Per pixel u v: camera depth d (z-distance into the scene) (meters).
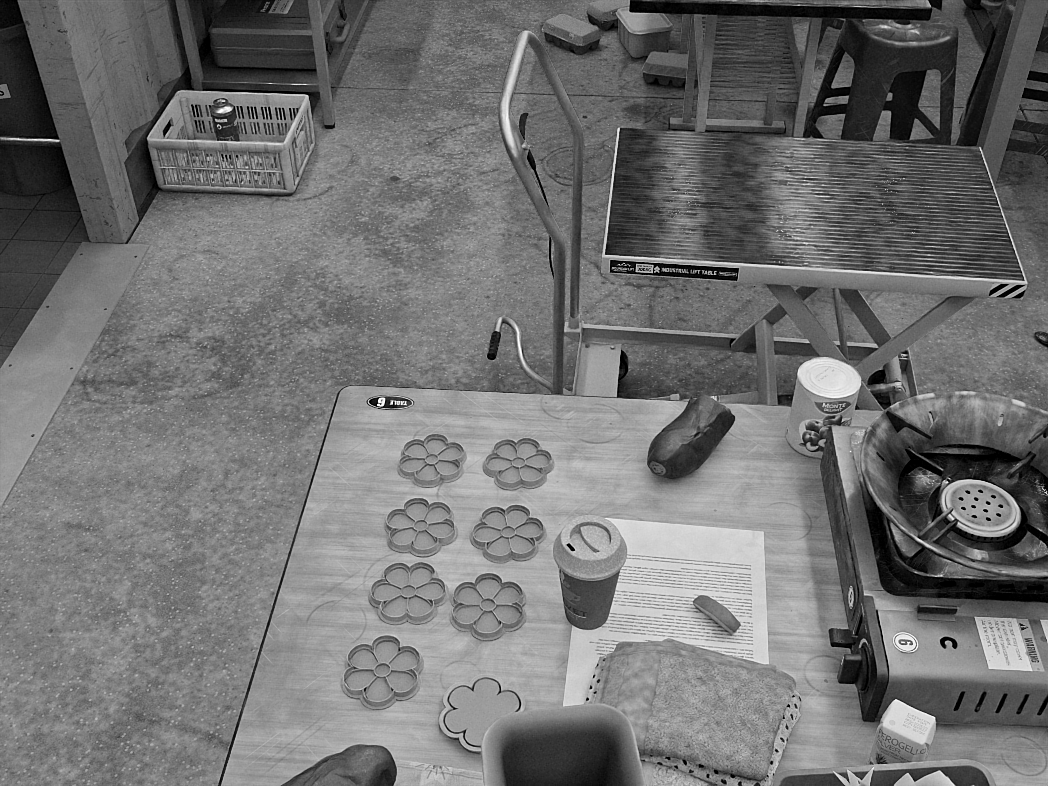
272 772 1.139
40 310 2.950
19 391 2.717
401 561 1.339
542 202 1.986
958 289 1.975
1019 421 1.318
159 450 2.571
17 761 1.999
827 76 3.371
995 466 1.336
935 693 1.124
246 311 2.948
